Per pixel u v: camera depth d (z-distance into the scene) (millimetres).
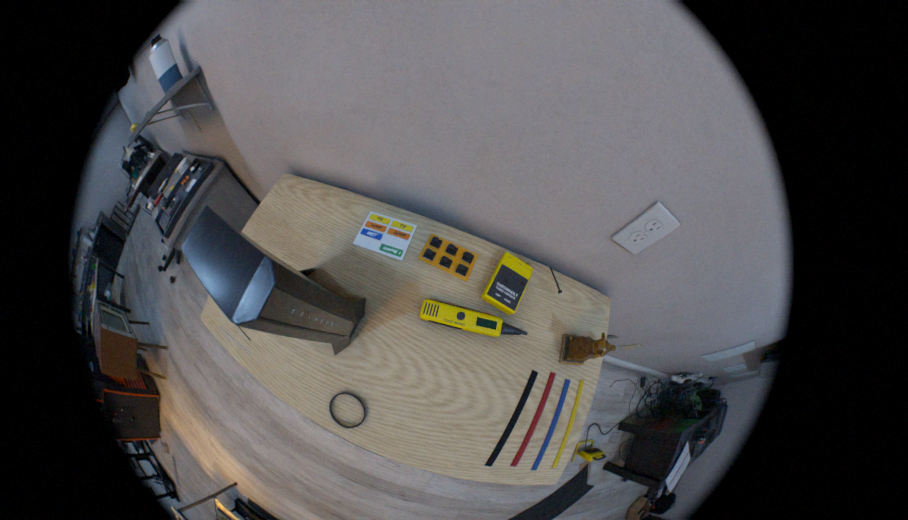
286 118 304
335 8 106
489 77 166
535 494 688
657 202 174
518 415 299
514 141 229
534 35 103
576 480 693
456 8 101
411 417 294
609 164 185
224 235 118
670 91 62
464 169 307
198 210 506
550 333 358
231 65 163
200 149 532
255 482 549
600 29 62
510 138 228
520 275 368
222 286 104
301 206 425
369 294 366
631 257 286
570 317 371
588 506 555
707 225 126
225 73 178
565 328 362
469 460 266
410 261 393
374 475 743
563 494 654
